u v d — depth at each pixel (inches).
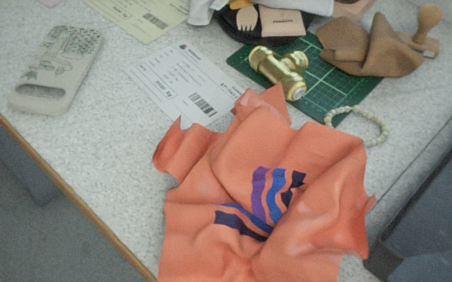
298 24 23.42
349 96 22.81
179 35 25.57
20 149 49.44
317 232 14.46
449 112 22.47
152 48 24.85
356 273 17.32
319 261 12.99
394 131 21.64
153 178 19.70
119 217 18.53
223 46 25.09
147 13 26.67
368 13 27.17
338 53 22.84
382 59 22.29
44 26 25.75
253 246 16.20
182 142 18.62
